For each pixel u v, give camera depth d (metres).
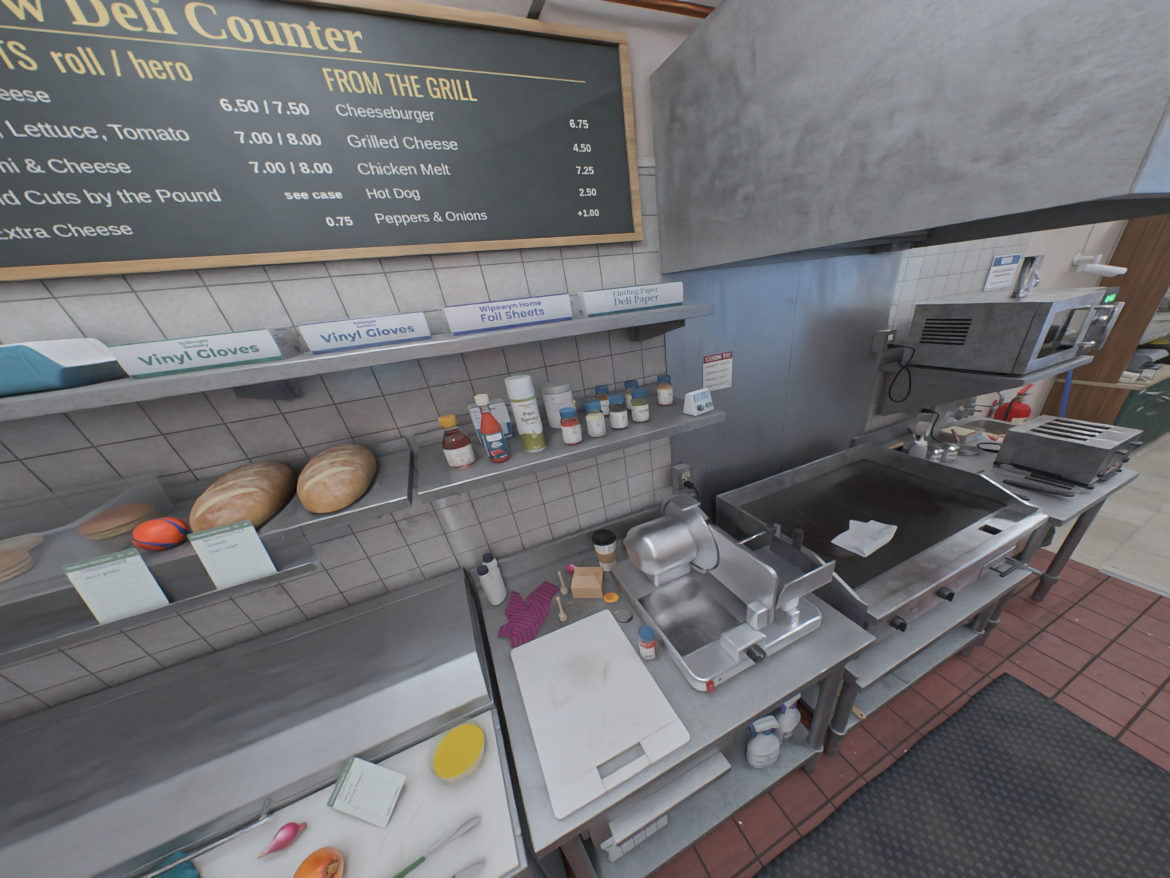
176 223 0.673
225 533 0.629
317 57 0.665
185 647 0.971
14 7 0.532
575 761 0.751
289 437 0.886
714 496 1.599
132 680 0.939
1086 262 2.156
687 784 0.775
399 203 0.789
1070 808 1.155
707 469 1.516
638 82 0.898
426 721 0.819
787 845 1.151
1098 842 1.084
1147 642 1.604
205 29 0.605
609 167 0.926
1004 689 1.487
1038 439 1.476
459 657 0.903
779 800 1.251
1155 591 1.825
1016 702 1.440
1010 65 0.419
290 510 0.729
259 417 0.848
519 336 0.740
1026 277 1.335
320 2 0.637
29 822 0.677
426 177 0.790
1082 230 2.001
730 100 0.734
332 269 0.800
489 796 0.721
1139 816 1.123
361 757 0.781
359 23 0.670
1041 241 1.880
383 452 0.969
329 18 0.654
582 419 1.071
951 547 1.205
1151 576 1.908
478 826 0.681
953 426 1.936
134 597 0.596
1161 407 2.567
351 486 0.715
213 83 0.629
